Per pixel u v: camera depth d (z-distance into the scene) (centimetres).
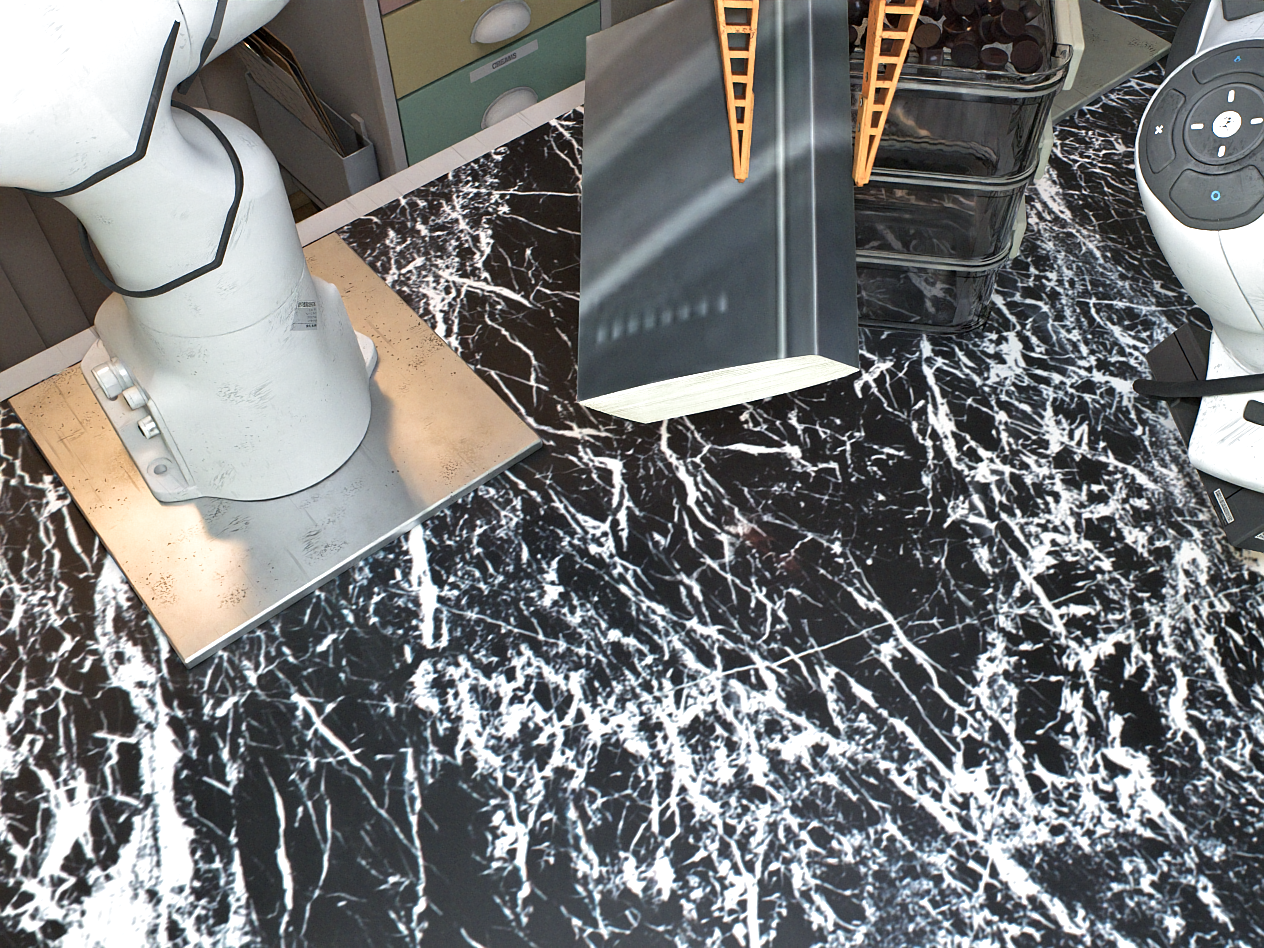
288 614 78.4
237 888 68.0
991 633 77.1
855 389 89.1
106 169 58.7
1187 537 81.3
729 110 47.7
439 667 76.0
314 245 97.0
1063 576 79.6
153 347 74.3
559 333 92.6
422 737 73.3
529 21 169.4
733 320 47.9
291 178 214.6
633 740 73.1
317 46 171.5
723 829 69.8
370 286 94.3
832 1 51.3
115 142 58.1
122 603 78.9
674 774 71.8
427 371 89.1
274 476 81.4
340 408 82.6
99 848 69.4
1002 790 71.0
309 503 82.2
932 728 73.4
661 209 51.3
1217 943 65.8
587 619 78.0
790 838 69.5
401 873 68.4
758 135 49.5
